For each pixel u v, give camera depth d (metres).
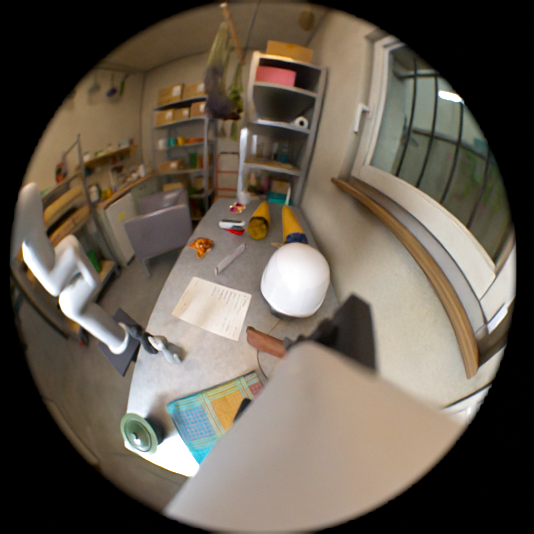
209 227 0.677
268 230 0.721
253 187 1.448
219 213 0.791
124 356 0.308
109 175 0.952
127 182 1.207
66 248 0.106
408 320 0.192
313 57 0.378
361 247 0.390
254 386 0.258
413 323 0.176
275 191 1.305
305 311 0.357
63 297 0.109
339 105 0.372
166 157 1.727
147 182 1.492
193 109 1.024
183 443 0.133
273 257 0.388
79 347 0.500
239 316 0.390
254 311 0.409
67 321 0.462
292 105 0.740
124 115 0.692
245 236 0.658
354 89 0.230
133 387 0.183
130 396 0.163
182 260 0.502
